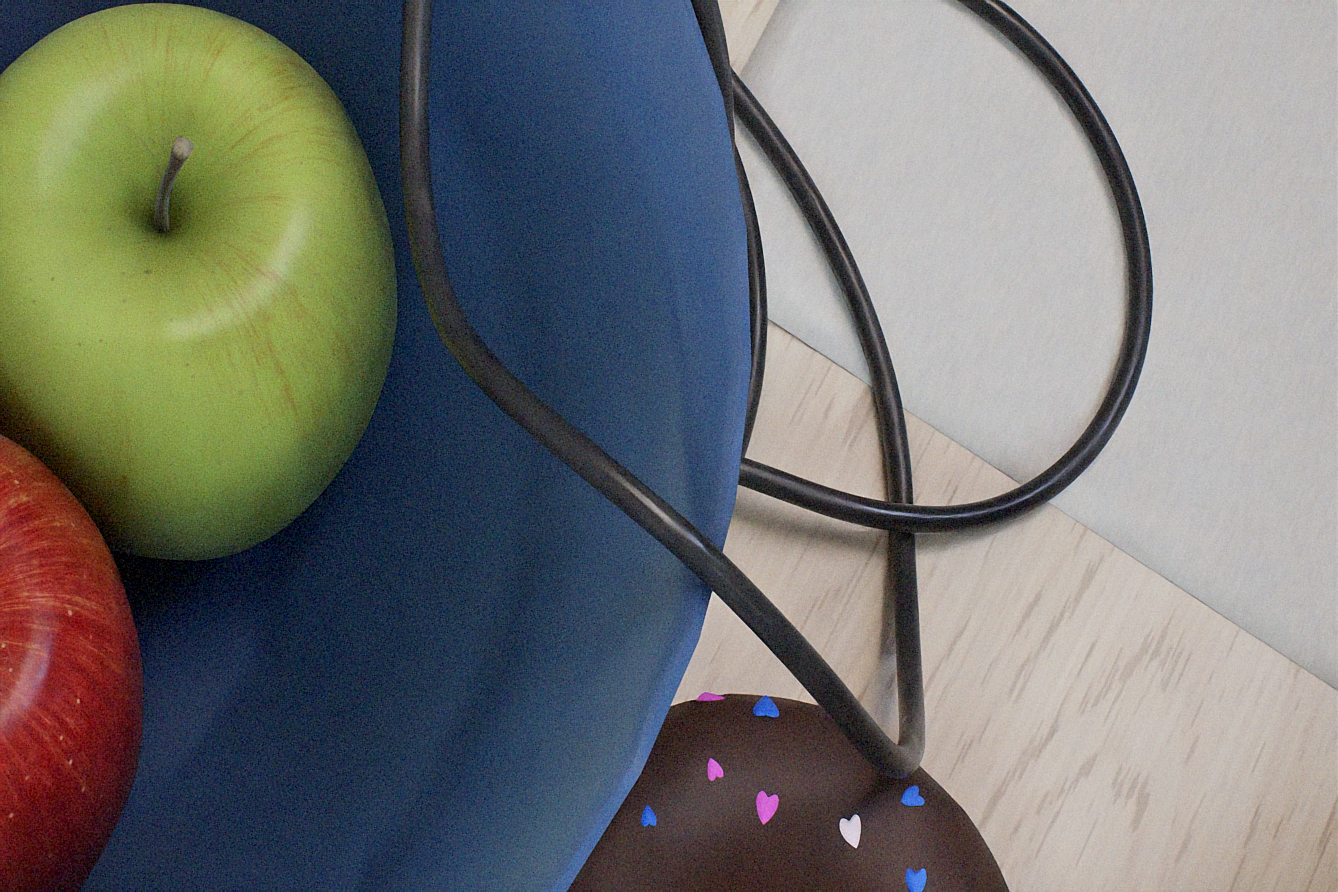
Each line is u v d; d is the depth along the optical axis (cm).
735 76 54.3
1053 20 56.7
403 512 47.3
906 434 52.6
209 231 42.7
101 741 40.6
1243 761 52.1
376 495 47.9
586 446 39.5
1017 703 51.6
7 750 39.1
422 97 43.6
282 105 43.1
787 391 52.9
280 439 42.9
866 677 51.2
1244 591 53.2
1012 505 52.2
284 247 42.2
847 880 46.2
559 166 45.4
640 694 39.5
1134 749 51.8
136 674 42.0
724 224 42.0
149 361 41.4
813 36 55.6
